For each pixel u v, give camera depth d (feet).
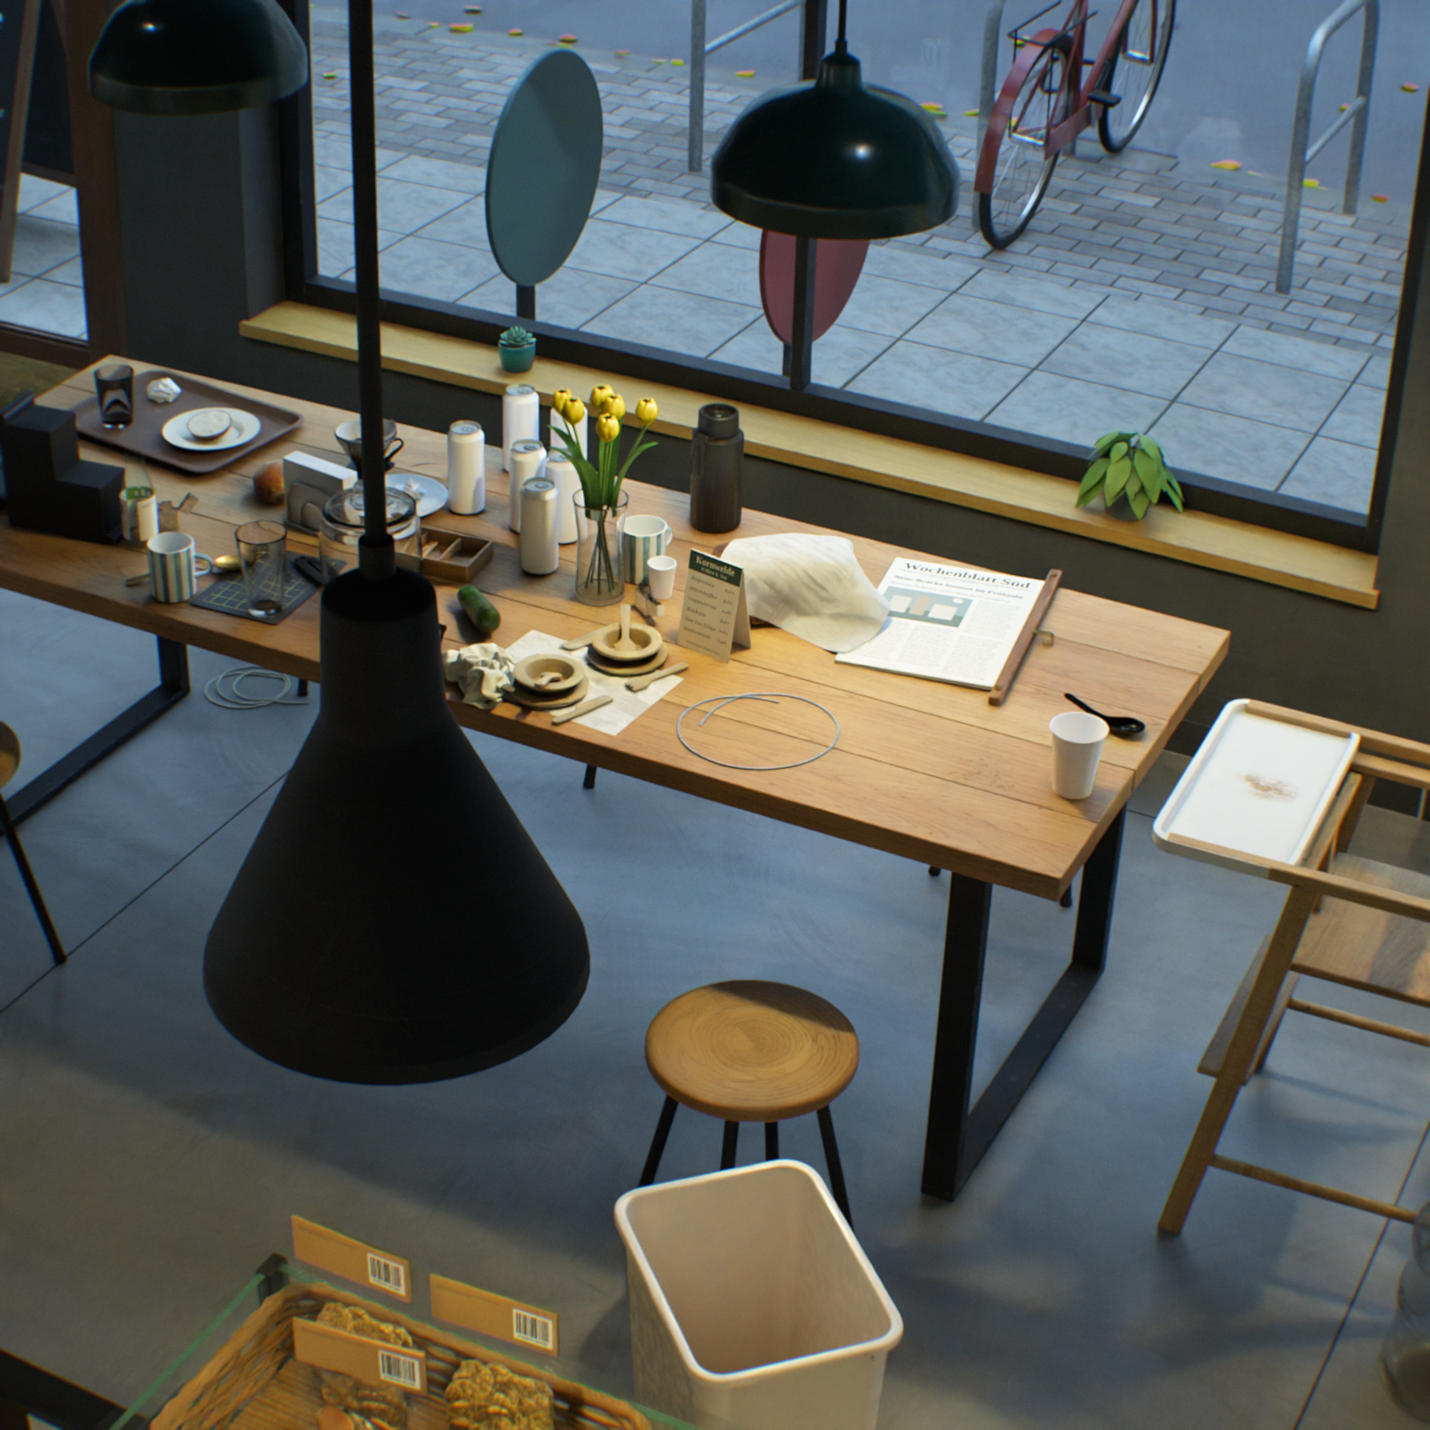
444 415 19.936
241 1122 14.744
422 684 4.514
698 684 14.223
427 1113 14.879
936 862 13.040
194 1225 13.987
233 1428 6.992
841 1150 14.711
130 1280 13.589
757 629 14.749
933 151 12.781
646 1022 15.664
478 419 19.807
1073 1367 13.260
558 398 14.538
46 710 18.479
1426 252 15.854
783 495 18.885
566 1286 13.703
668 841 17.309
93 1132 14.607
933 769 13.559
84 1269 13.641
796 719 13.943
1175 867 17.196
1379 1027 14.875
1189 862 17.249
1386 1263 13.943
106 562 15.231
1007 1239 14.099
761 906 16.712
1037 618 14.825
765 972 16.120
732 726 13.863
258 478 15.894
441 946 4.591
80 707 18.527
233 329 20.490
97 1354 13.100
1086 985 15.927
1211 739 13.919
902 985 16.041
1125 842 17.434
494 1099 15.007
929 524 18.443
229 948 4.728
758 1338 12.628
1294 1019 15.817
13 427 15.221
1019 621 14.827
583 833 17.361
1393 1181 14.531
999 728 13.918
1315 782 13.661
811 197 12.563
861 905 16.750
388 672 4.468
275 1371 7.166
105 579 15.054
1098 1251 14.024
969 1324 13.527
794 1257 12.360
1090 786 13.343
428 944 4.583
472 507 15.802
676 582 15.193
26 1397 8.399
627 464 14.528
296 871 4.602
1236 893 16.955
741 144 12.791
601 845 17.247
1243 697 17.930
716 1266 12.300
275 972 4.627
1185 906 16.819
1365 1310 13.624
